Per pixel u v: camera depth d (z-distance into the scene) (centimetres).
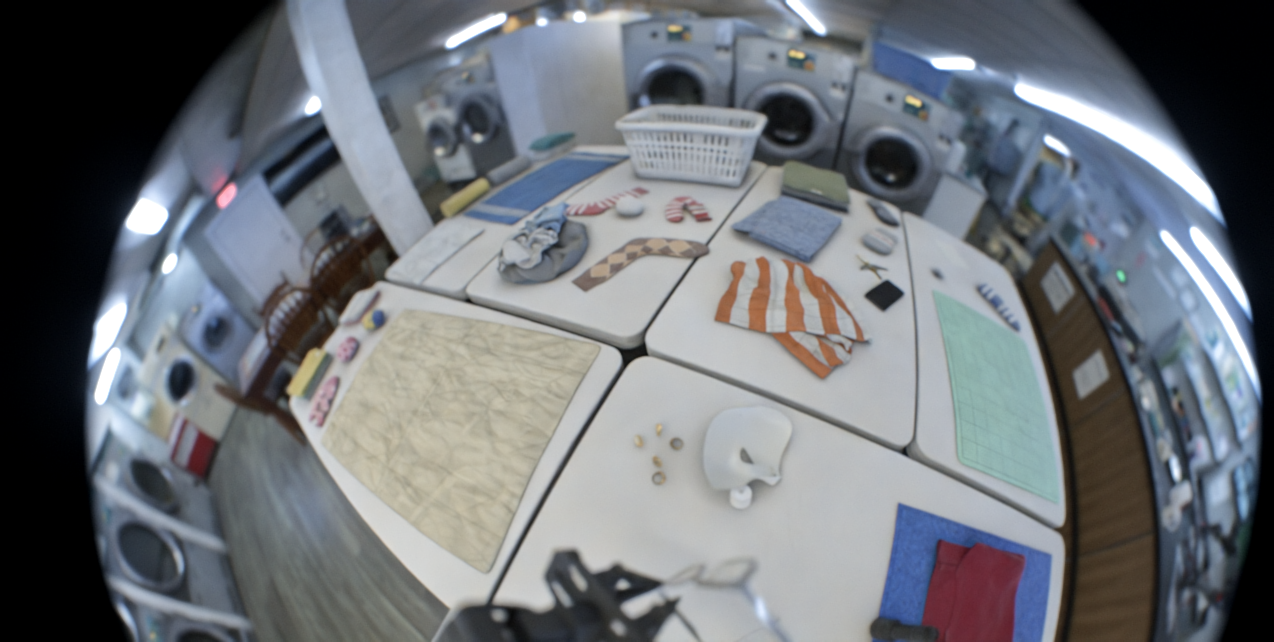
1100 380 82.2
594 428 59.9
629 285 76.9
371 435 59.7
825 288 75.0
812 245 80.8
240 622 72.0
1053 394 127.0
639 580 30.8
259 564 109.1
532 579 48.0
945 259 87.4
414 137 299.6
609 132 289.1
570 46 165.0
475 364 66.8
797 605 45.3
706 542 50.5
